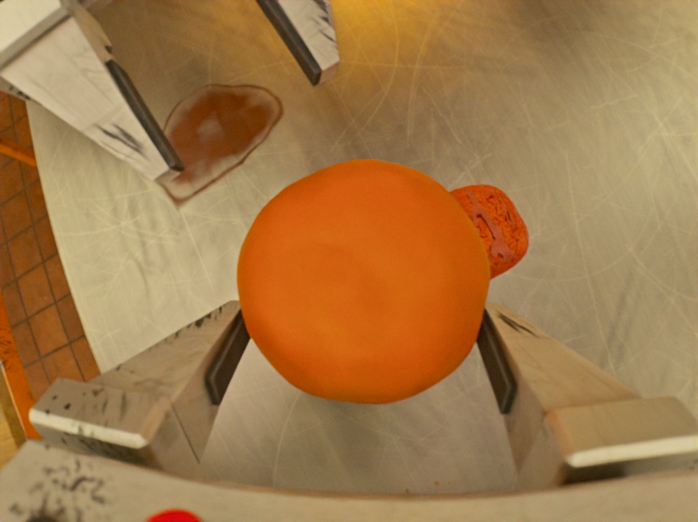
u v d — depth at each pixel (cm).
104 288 23.8
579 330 23.8
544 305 23.9
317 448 22.9
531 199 24.7
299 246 7.2
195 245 24.2
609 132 25.3
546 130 25.2
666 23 26.6
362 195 7.3
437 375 7.7
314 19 7.9
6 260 113.3
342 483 22.7
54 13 6.3
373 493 22.6
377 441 23.0
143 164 7.8
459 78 25.5
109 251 24.1
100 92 7.2
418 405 23.2
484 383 23.4
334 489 22.6
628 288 24.1
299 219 7.3
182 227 24.3
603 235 24.5
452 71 25.6
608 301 24.0
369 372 7.2
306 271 7.3
